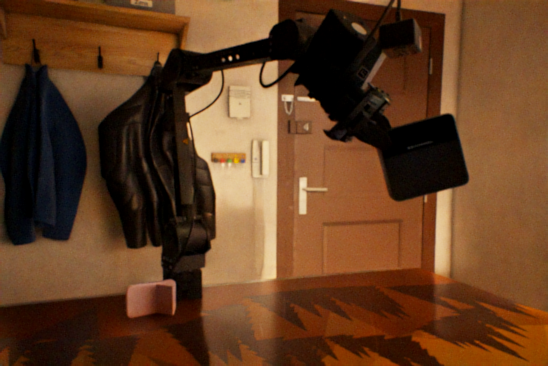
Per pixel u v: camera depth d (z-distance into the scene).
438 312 0.996
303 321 0.928
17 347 0.803
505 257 2.577
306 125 2.498
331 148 2.618
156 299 0.971
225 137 2.396
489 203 2.673
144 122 2.084
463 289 1.179
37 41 2.050
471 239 2.809
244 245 2.478
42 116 1.984
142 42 2.201
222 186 2.410
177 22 2.080
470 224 2.814
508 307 1.040
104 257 2.229
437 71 2.833
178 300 1.059
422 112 2.825
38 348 0.797
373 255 2.778
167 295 0.957
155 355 0.764
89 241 2.200
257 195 2.483
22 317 0.952
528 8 2.430
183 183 1.059
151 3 2.017
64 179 2.091
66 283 2.179
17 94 2.053
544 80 2.341
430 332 0.879
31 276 2.125
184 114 1.068
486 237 2.699
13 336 0.852
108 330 0.876
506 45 2.554
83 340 0.829
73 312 0.979
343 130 0.635
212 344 0.810
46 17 2.056
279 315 0.963
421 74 2.801
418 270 1.378
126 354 0.769
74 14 2.005
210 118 2.361
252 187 2.470
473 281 2.803
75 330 0.877
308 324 0.912
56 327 0.894
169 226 1.051
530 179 2.419
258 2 2.406
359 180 2.705
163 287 0.960
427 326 0.910
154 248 2.310
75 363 0.737
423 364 0.740
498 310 1.018
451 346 0.815
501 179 2.591
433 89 2.833
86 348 0.794
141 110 2.067
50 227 2.088
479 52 2.732
